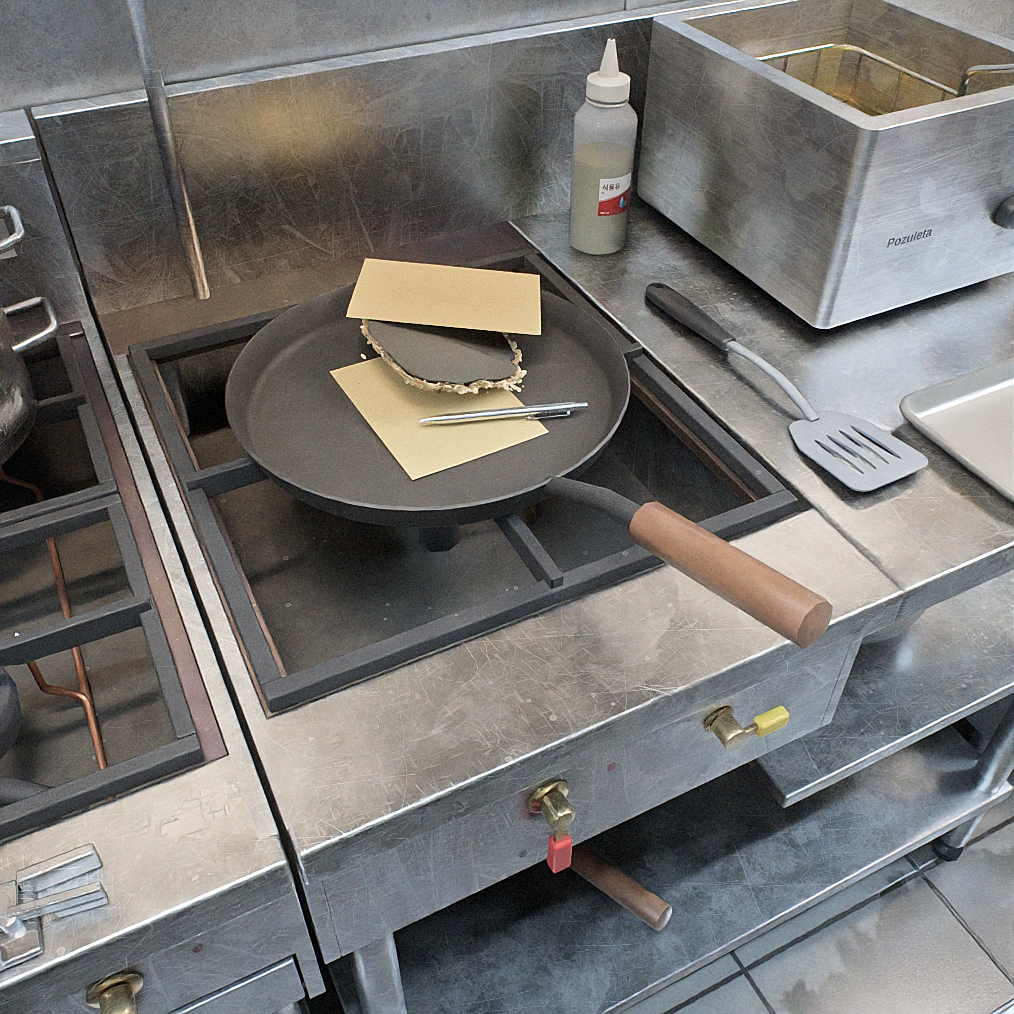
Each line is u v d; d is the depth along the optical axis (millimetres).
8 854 545
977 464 762
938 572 703
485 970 1110
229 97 885
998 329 935
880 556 714
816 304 897
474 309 839
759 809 1257
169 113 859
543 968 1111
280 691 613
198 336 908
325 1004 1249
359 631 833
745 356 874
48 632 637
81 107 841
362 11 921
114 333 929
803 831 1234
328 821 560
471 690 627
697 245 1055
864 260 872
